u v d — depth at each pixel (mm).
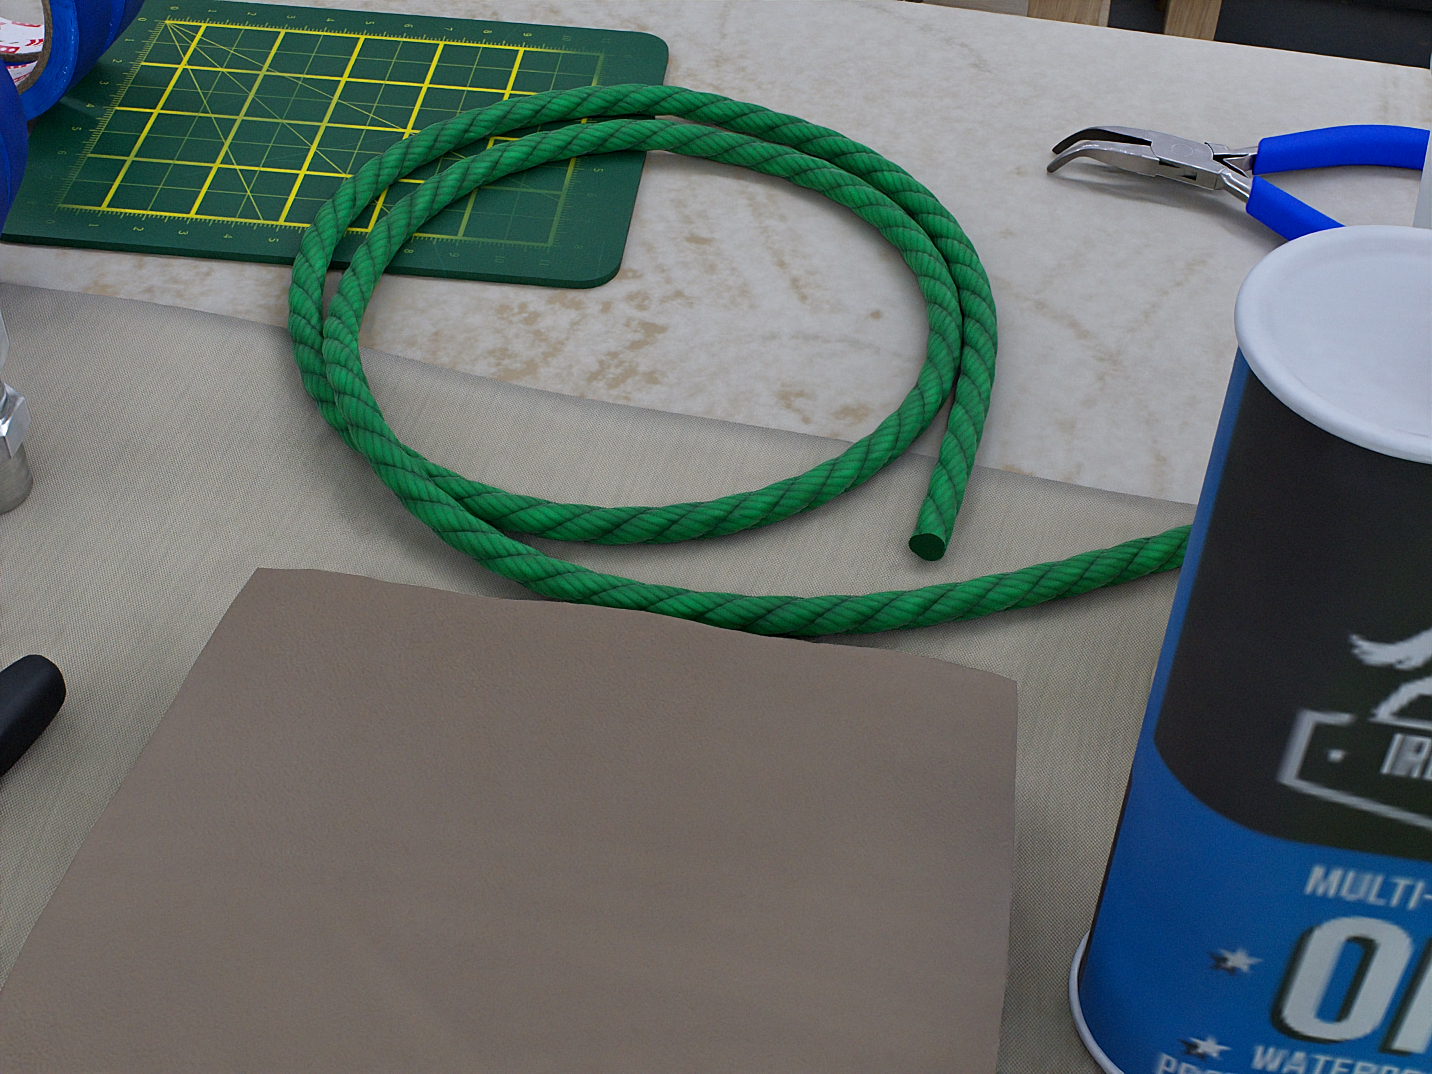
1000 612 473
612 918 373
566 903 375
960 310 557
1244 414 287
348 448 508
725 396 528
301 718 405
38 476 498
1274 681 303
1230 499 295
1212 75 647
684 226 582
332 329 517
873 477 505
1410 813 314
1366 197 600
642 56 641
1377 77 648
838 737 405
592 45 645
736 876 381
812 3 673
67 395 520
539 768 398
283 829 386
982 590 465
